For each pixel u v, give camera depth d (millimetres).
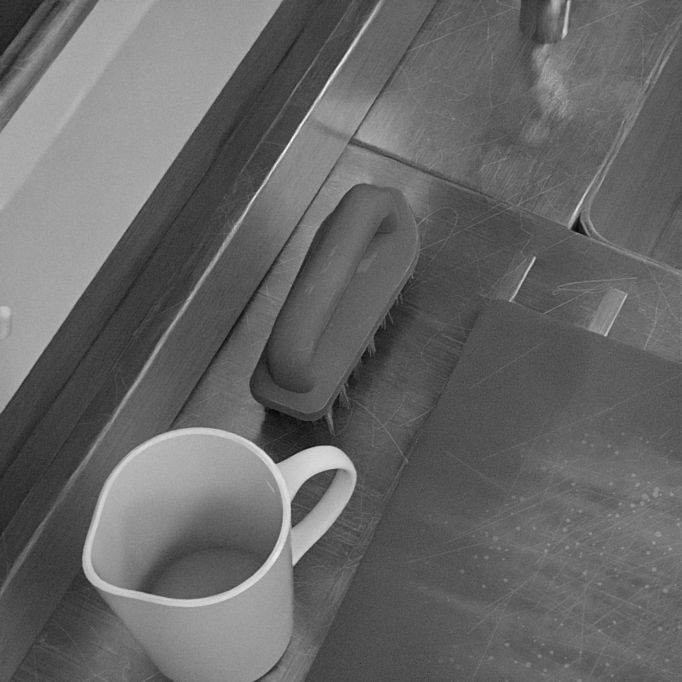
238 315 1086
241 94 1146
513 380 1048
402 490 1015
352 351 1034
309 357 993
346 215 1024
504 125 1158
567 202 1126
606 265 1101
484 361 1055
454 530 1001
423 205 1128
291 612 958
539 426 1033
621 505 1006
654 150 1285
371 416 1053
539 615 974
